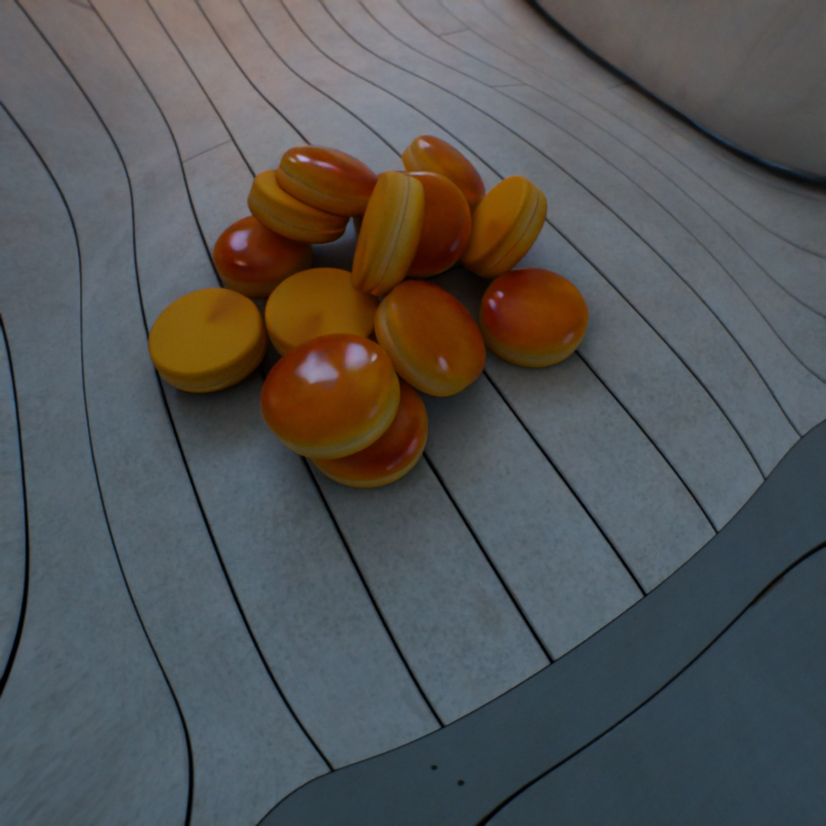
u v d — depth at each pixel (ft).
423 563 1.118
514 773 0.882
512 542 1.144
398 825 0.834
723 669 0.975
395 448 1.124
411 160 1.465
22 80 2.138
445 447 1.259
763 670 0.979
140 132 2.106
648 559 1.125
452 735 0.938
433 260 1.405
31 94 2.108
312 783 0.864
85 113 2.120
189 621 1.037
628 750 0.898
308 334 1.260
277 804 0.857
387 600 1.078
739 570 1.097
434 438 1.271
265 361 1.379
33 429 1.260
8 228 1.694
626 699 0.960
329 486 1.203
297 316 1.282
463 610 1.070
